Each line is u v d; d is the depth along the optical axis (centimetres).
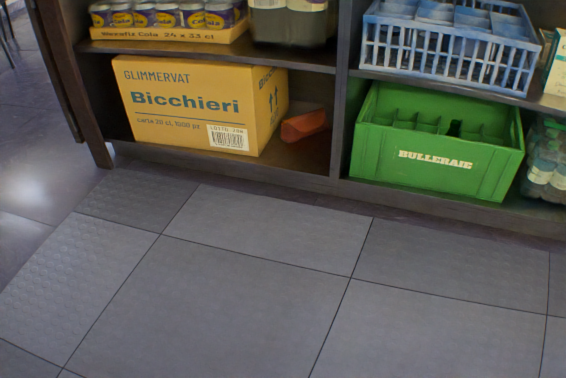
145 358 96.8
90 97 129.4
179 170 145.6
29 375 91.4
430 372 92.4
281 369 94.8
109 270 116.0
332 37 109.7
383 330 101.5
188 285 112.4
